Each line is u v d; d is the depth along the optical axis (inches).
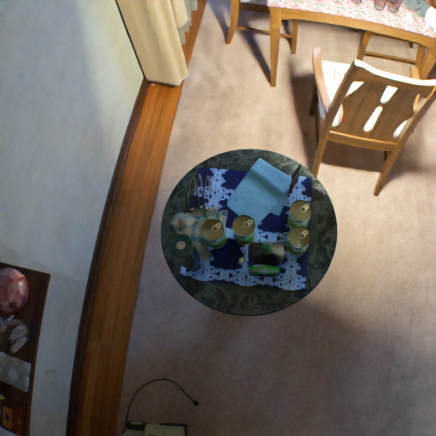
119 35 75.24
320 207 52.14
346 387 64.97
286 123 88.47
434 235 74.45
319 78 63.88
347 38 98.77
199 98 93.72
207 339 71.68
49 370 58.66
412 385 62.89
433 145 82.87
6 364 39.76
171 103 94.58
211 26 104.69
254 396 66.43
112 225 83.26
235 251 50.84
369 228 76.84
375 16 63.34
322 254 49.62
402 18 63.00
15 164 47.65
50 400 58.31
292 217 47.79
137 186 86.33
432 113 86.51
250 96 92.51
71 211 66.61
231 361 69.58
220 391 67.43
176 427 62.26
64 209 63.88
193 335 72.22
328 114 60.49
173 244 41.00
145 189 85.82
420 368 64.03
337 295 72.35
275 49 79.16
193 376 69.04
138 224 82.75
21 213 50.52
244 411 65.40
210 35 103.01
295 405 64.84
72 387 67.16
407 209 77.46
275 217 52.10
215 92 94.00
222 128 89.50
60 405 62.00
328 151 84.64
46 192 57.22
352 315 70.44
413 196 78.44
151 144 90.31
